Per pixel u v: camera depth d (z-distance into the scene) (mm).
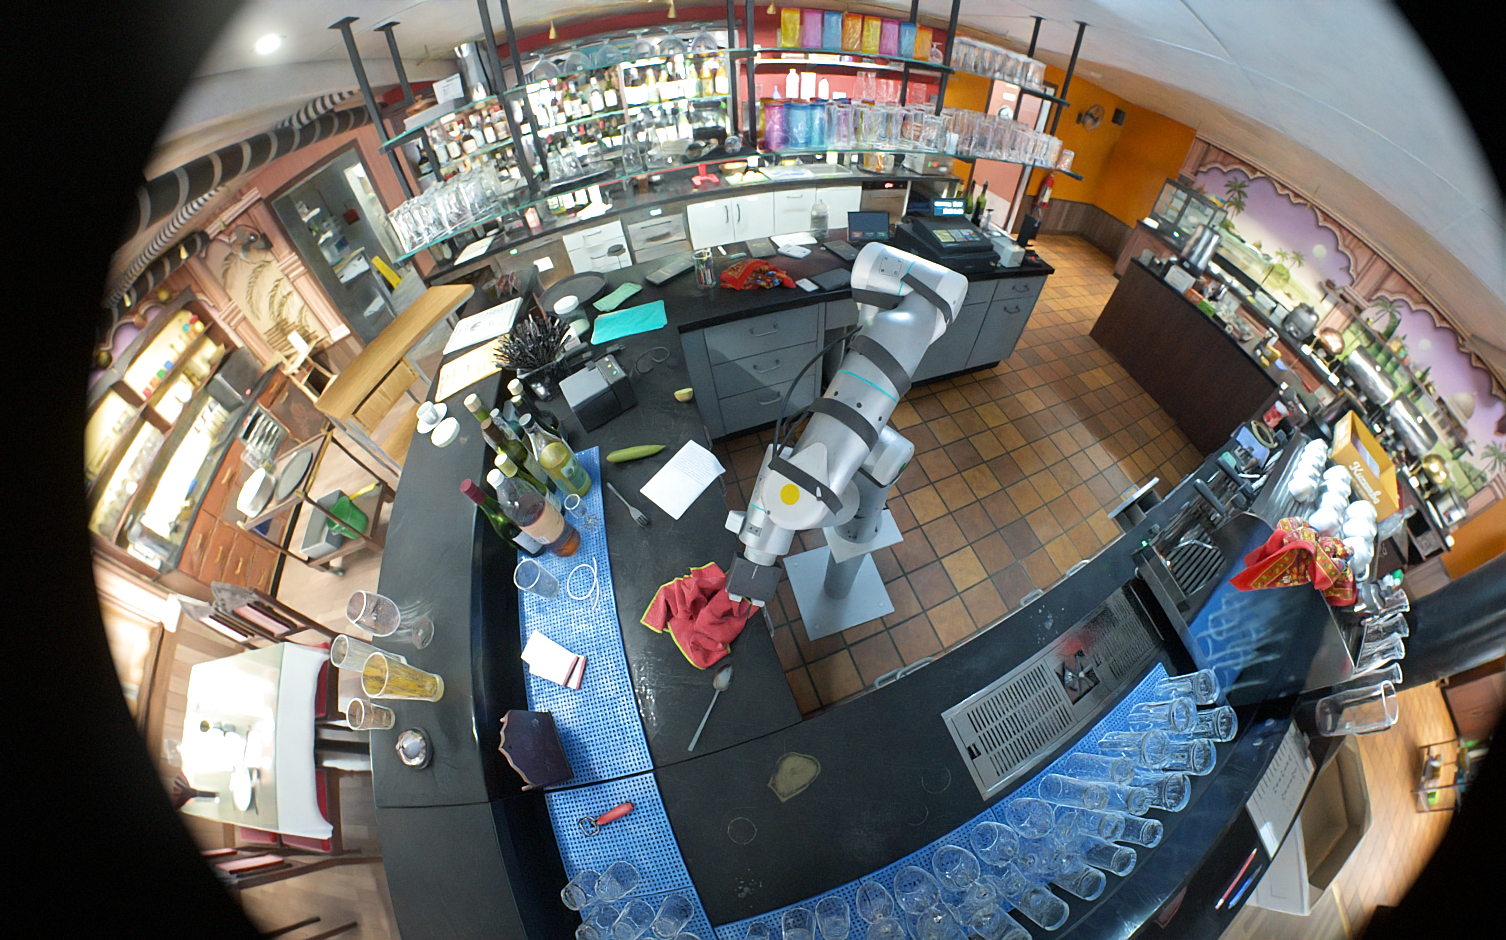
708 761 623
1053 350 2975
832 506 551
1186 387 2375
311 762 501
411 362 1362
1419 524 1229
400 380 1317
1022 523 1989
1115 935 241
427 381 1486
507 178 1904
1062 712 681
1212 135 2388
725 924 420
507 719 489
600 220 2302
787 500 531
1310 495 545
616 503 958
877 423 547
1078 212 4627
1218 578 601
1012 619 816
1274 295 2602
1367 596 309
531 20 1086
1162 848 356
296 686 594
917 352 544
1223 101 1087
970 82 2763
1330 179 963
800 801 587
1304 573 393
